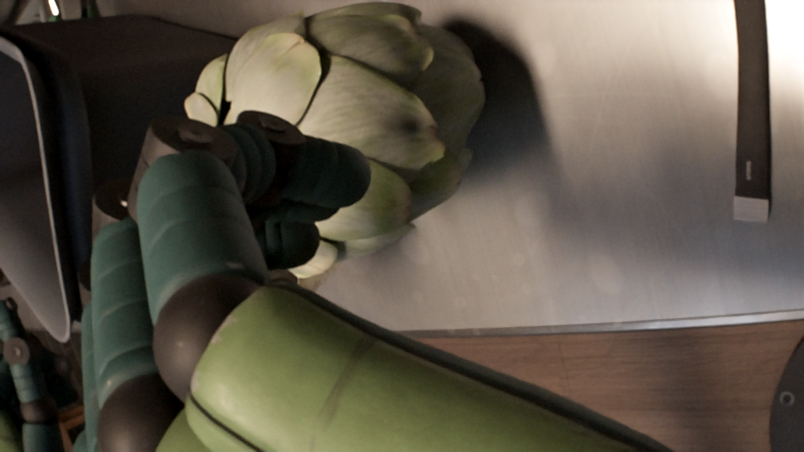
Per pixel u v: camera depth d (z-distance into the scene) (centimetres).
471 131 26.9
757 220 20.0
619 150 23.0
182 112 28.0
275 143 10.9
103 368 8.2
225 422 6.0
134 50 29.9
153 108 26.5
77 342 294.8
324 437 5.8
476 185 27.6
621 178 23.3
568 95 23.7
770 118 19.1
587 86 23.1
